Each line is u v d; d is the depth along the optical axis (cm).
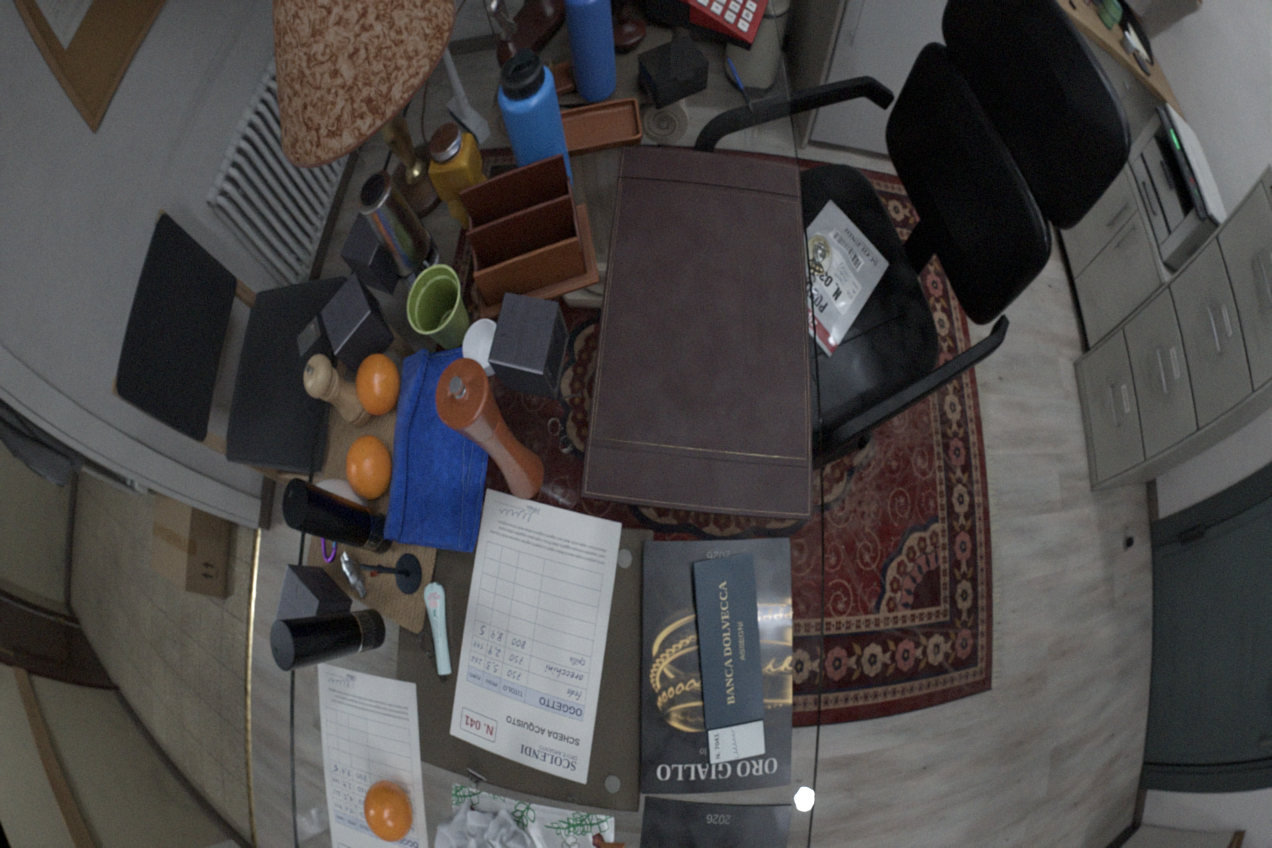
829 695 118.7
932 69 79.0
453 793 51.9
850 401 89.6
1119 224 114.8
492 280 67.4
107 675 104.7
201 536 118.9
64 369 44.5
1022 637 116.3
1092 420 129.7
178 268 78.2
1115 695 99.6
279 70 44.5
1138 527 119.2
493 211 69.1
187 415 82.0
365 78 48.3
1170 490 105.7
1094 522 123.9
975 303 84.3
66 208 40.2
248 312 127.3
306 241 146.1
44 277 34.5
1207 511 77.5
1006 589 122.2
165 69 69.4
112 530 134.2
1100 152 45.2
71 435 46.5
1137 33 91.5
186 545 110.5
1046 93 52.7
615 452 65.1
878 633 122.8
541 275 70.4
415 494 63.0
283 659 38.1
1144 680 96.9
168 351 75.3
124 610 120.9
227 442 97.9
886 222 101.6
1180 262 85.8
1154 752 76.8
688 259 73.8
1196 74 65.7
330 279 111.2
